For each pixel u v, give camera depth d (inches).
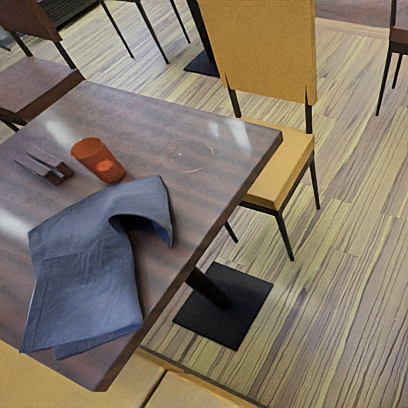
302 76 33.93
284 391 42.56
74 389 26.34
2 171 23.26
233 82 38.04
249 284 50.17
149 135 24.38
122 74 82.65
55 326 16.79
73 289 17.83
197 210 20.46
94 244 18.13
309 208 57.62
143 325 17.05
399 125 67.32
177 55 85.82
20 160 21.96
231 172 21.97
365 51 81.95
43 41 93.56
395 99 71.67
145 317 17.04
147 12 99.21
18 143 24.74
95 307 17.13
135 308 16.52
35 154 22.18
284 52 32.36
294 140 39.88
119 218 20.48
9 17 47.10
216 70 80.40
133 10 100.43
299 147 39.21
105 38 92.49
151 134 24.42
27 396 26.27
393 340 45.11
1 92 48.69
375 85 74.63
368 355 44.28
